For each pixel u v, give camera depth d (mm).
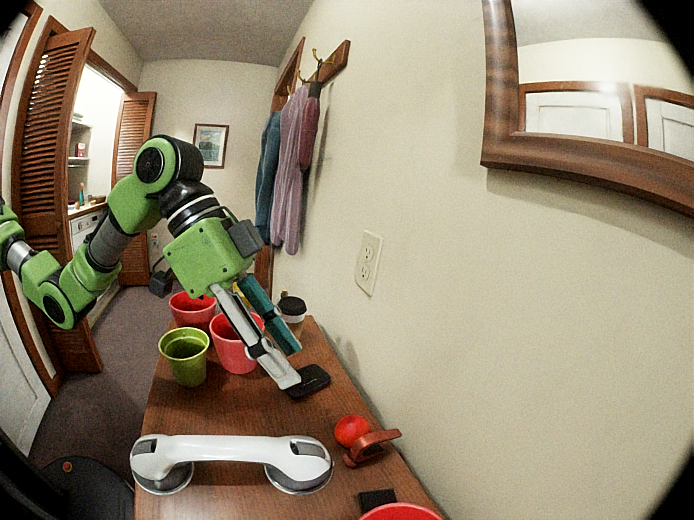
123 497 368
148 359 1312
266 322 312
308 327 646
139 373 1176
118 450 669
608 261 120
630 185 87
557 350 160
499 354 221
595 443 97
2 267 172
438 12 245
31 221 613
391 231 414
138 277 2118
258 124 2264
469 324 263
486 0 143
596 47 71
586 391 124
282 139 854
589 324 134
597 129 106
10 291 483
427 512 158
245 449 229
